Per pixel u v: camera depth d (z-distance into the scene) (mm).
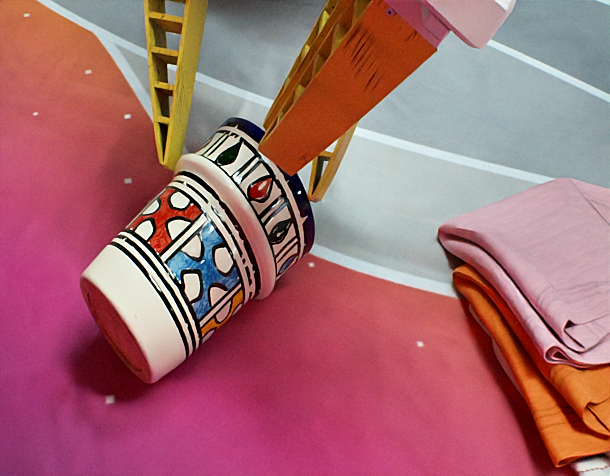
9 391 414
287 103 360
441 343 436
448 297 459
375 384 418
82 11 680
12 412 405
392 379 420
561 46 643
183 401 410
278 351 432
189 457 388
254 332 441
